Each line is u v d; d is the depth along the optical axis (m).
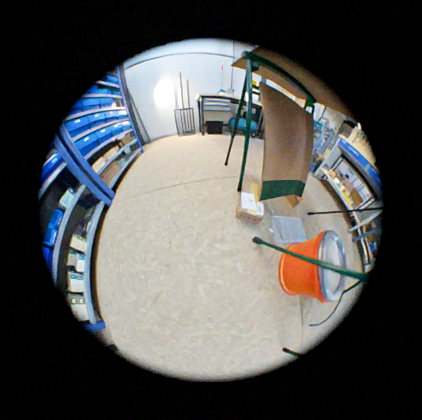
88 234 0.265
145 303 0.218
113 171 0.560
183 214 0.481
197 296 0.271
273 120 0.209
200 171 0.694
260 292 0.266
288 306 0.190
